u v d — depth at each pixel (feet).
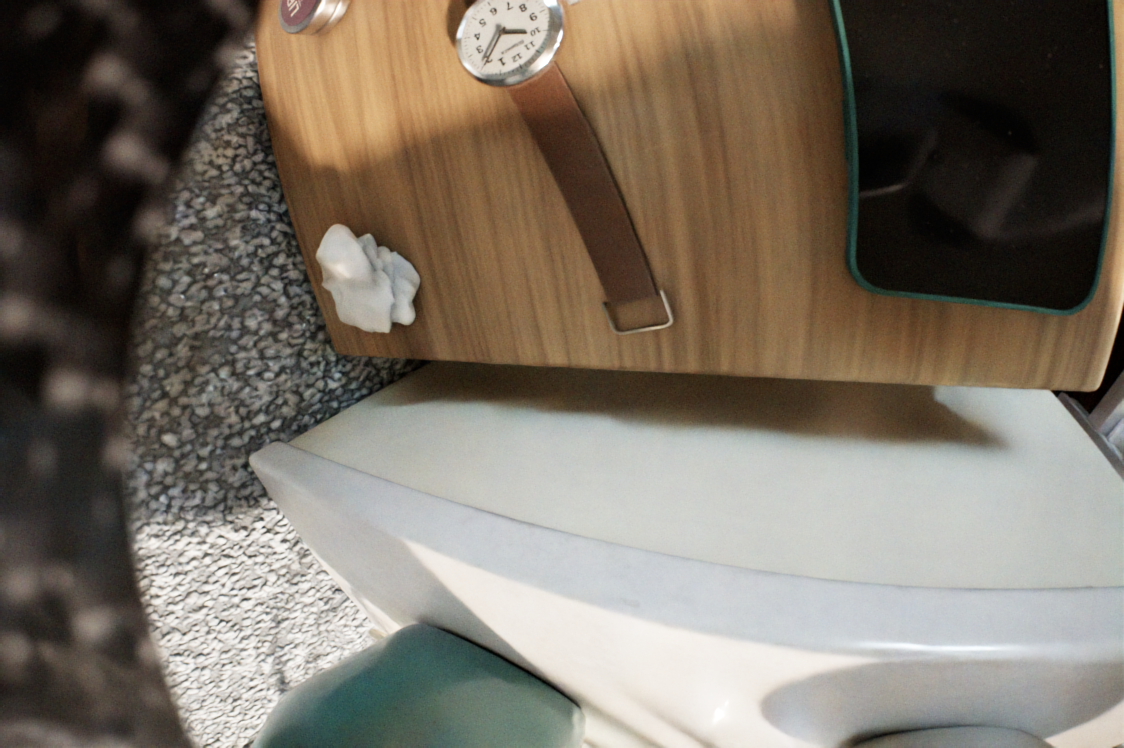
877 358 0.360
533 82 0.370
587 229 0.437
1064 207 0.190
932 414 0.466
